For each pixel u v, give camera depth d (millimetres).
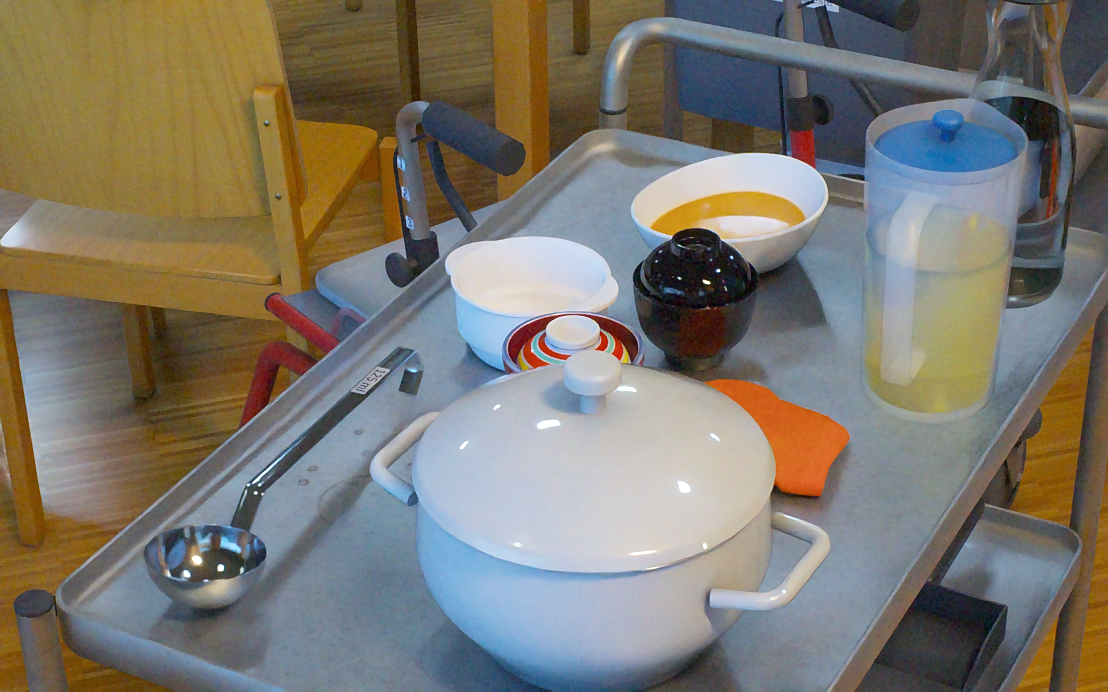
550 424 1396
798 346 1783
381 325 1809
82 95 2586
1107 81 3228
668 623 1363
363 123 4093
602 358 1395
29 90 2609
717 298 1699
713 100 2675
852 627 1485
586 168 2050
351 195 3857
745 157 1942
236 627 1498
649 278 1715
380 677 1452
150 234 2795
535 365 1597
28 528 3001
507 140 1968
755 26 2592
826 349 1779
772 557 1551
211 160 2617
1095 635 2820
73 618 1481
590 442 1379
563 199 2000
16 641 2852
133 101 2575
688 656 1403
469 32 4427
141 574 1549
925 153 1601
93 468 3175
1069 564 1997
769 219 1903
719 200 1933
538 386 1437
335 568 1550
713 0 2601
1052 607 1956
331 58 4336
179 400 3320
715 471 1380
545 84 3021
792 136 2404
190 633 1493
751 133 3733
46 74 2583
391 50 4362
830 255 1906
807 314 1825
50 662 1485
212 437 3236
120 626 1501
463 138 1997
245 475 1647
